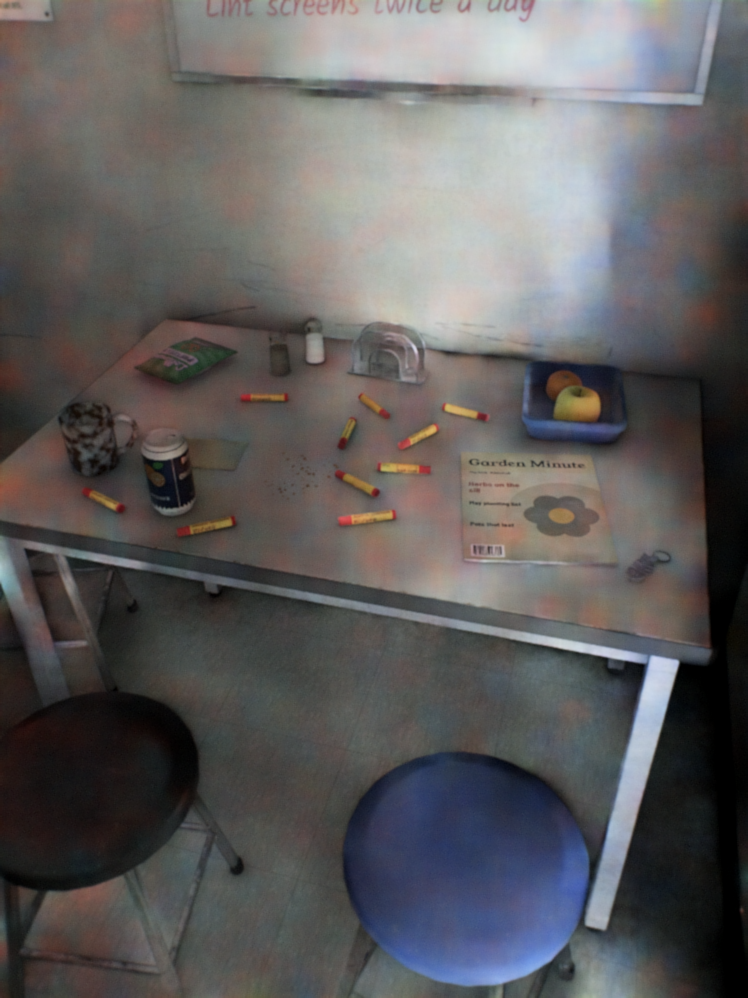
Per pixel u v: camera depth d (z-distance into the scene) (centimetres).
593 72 140.0
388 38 145.4
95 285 190.7
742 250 150.2
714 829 169.6
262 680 202.2
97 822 120.1
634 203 150.7
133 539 125.8
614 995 144.9
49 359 206.1
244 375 166.4
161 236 179.4
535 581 117.4
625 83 139.6
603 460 141.1
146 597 225.9
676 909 156.7
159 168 171.1
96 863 116.0
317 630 215.4
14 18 161.8
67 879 115.0
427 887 111.9
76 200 180.1
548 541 123.6
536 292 164.4
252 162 165.2
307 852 166.6
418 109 151.6
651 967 148.5
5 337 205.9
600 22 135.8
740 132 140.2
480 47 142.4
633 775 127.7
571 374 154.7
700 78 136.1
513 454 142.0
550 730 189.6
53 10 159.2
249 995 145.5
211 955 151.0
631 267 156.9
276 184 166.4
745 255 150.5
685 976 147.2
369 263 170.3
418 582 117.5
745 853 149.3
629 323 162.9
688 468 139.0
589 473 137.3
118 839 118.2
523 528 126.1
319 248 171.4
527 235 158.8
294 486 136.2
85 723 134.1
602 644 111.3
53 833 118.8
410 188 159.8
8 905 129.9
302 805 175.0
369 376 165.3
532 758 183.7
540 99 145.4
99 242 184.3
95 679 203.1
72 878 115.1
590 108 144.1
